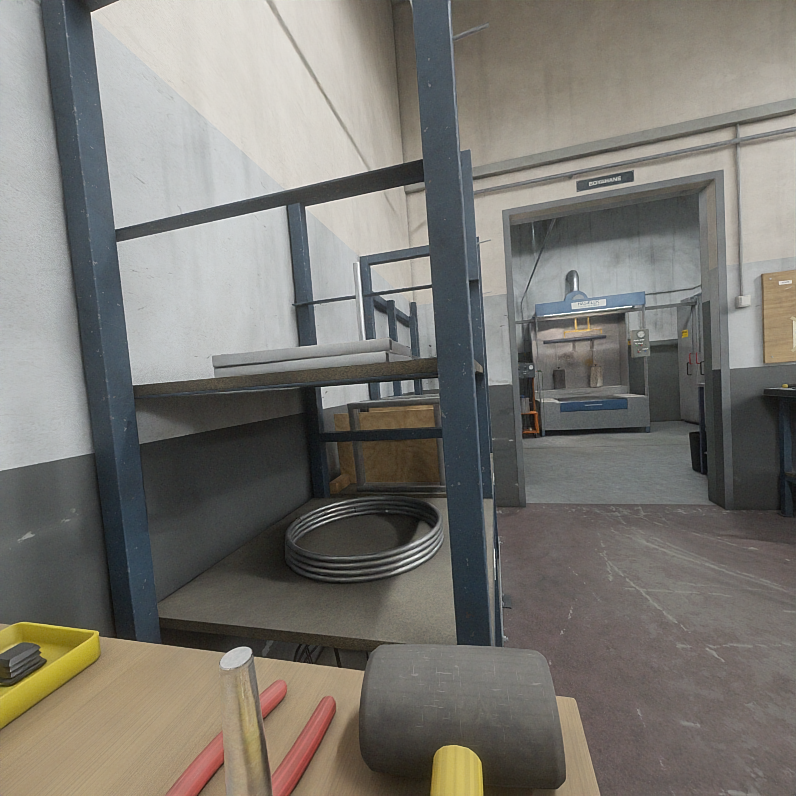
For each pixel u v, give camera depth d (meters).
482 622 0.419
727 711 1.098
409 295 2.866
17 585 0.458
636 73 2.525
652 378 6.665
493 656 0.198
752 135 2.346
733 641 1.367
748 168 2.408
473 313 1.018
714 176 2.453
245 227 0.940
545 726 0.170
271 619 0.561
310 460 1.193
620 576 1.846
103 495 0.547
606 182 2.611
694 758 0.975
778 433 2.466
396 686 0.190
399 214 2.697
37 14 0.517
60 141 0.521
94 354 0.532
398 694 0.187
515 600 1.715
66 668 0.277
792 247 2.380
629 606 1.610
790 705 1.101
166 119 0.721
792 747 0.984
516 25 2.686
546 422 6.028
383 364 0.474
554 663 1.327
